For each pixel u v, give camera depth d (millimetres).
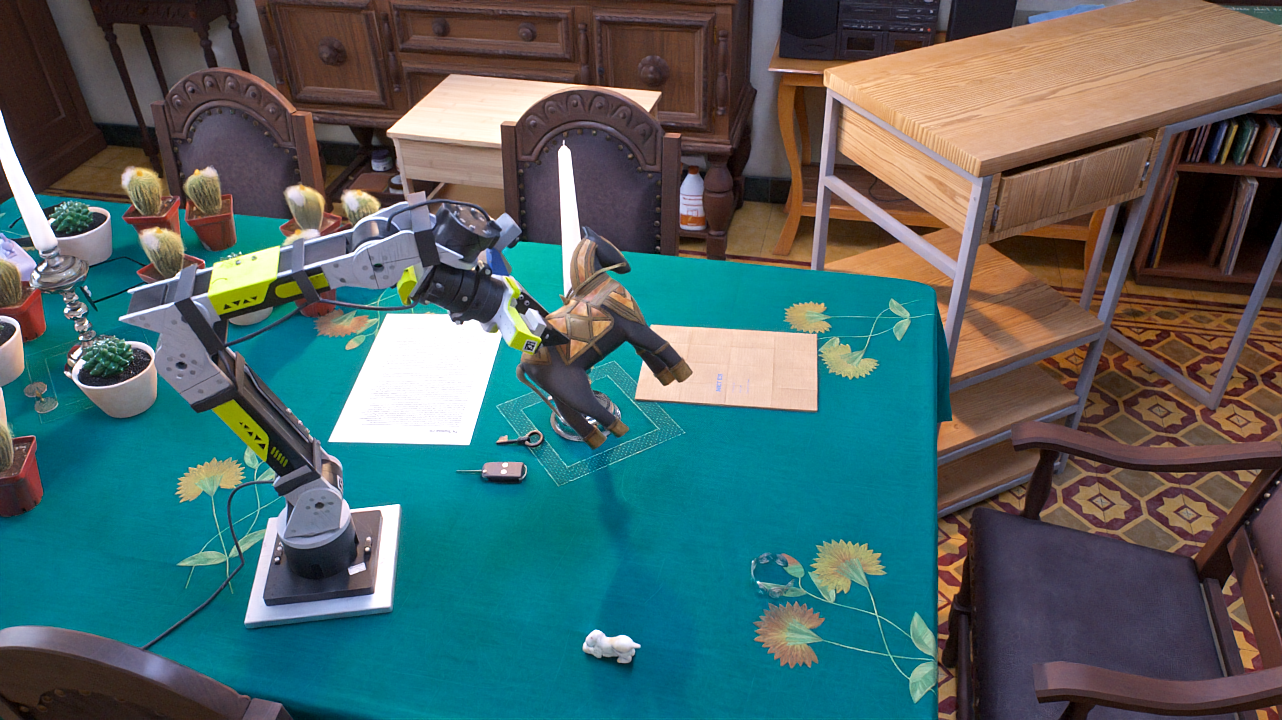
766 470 1500
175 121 2296
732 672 1220
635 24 2896
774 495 1458
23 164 3844
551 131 2129
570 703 1192
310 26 3160
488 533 1414
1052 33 2265
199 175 1978
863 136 2137
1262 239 3255
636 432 1576
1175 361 2880
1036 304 2300
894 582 1322
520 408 1631
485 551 1387
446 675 1228
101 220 2025
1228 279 3095
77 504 1482
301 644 1270
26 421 1639
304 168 2272
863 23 2903
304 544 1277
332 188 3661
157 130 2315
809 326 1791
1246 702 1265
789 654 1238
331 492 1251
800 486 1471
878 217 2129
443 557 1380
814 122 3479
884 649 1239
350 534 1323
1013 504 2449
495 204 2663
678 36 2904
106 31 3618
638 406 1627
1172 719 1454
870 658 1230
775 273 1932
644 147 2096
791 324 1797
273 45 3217
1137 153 1950
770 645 1250
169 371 1097
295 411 1641
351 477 1512
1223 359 2881
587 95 2070
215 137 2271
